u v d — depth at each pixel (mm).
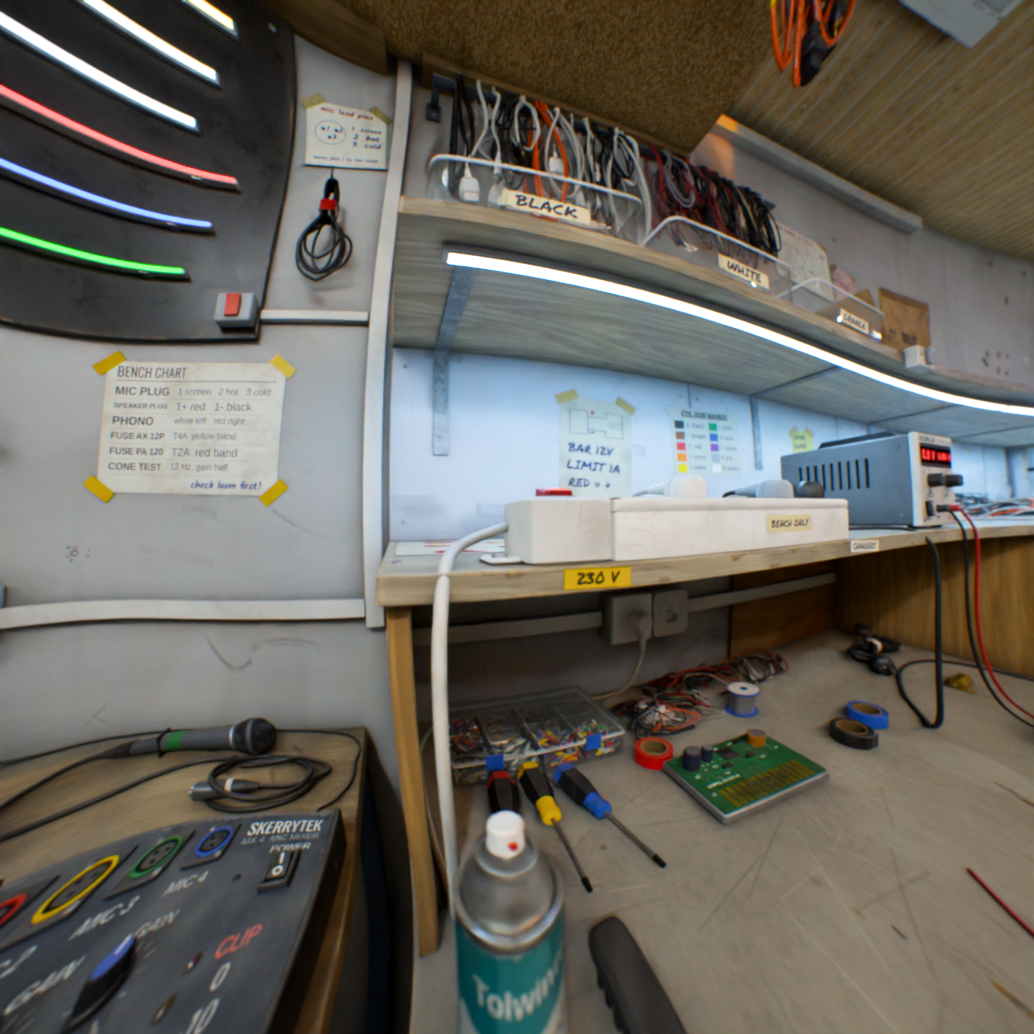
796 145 924
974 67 835
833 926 226
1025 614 560
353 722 535
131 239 442
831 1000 199
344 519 548
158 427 462
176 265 459
